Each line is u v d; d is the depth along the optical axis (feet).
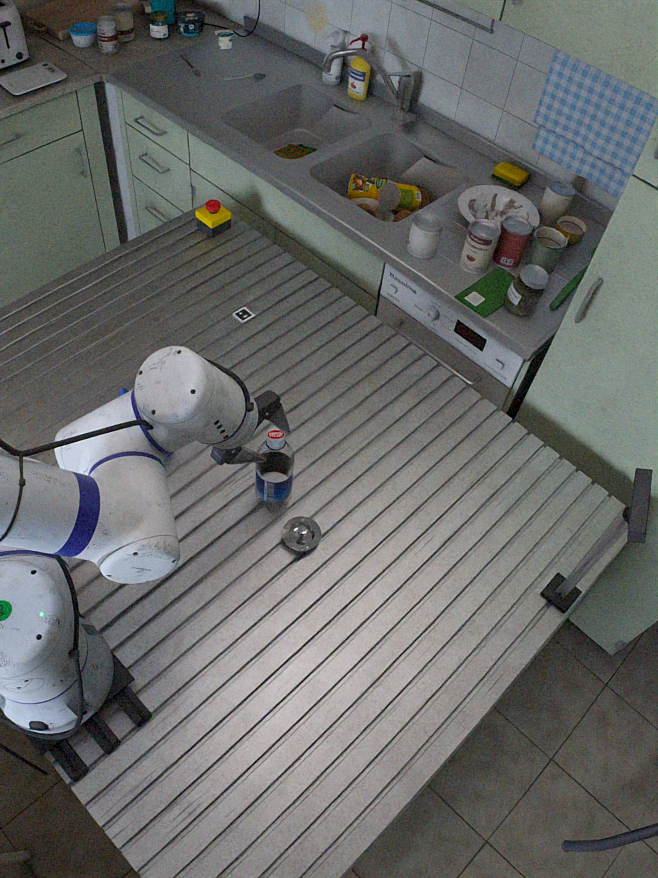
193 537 4.282
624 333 4.313
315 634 3.994
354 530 4.408
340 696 3.785
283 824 3.368
